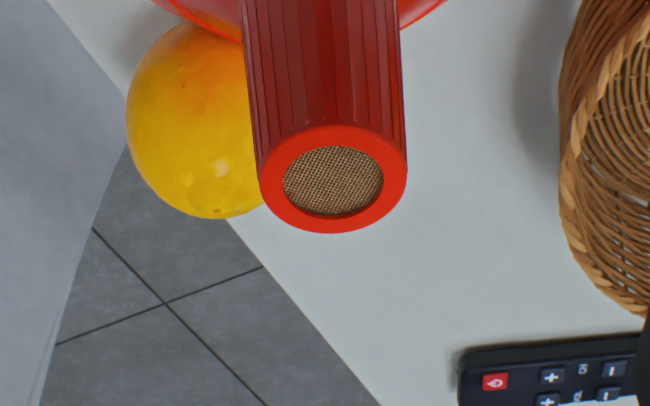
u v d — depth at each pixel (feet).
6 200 1.934
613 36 1.023
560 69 1.254
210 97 0.994
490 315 1.599
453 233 1.458
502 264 1.513
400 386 1.725
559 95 1.232
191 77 1.003
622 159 1.355
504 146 1.343
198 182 1.001
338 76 0.518
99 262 4.969
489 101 1.286
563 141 1.139
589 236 1.237
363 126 0.497
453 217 1.434
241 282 5.133
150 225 4.803
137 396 5.802
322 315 1.574
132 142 1.039
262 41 0.565
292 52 0.538
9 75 2.089
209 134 0.988
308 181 0.524
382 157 0.508
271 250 1.462
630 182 1.390
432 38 1.211
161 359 5.558
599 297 1.584
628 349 1.619
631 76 1.254
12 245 1.892
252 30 0.586
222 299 5.220
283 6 0.570
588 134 1.321
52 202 2.039
